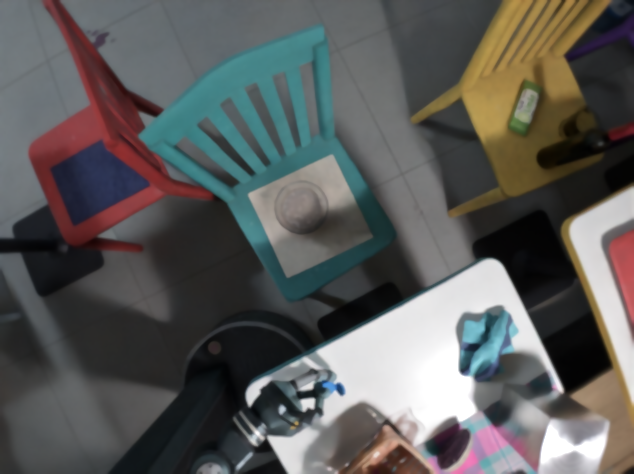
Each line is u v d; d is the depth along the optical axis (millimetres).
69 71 1417
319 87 710
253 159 864
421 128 1392
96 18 1425
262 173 957
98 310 1375
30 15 1431
